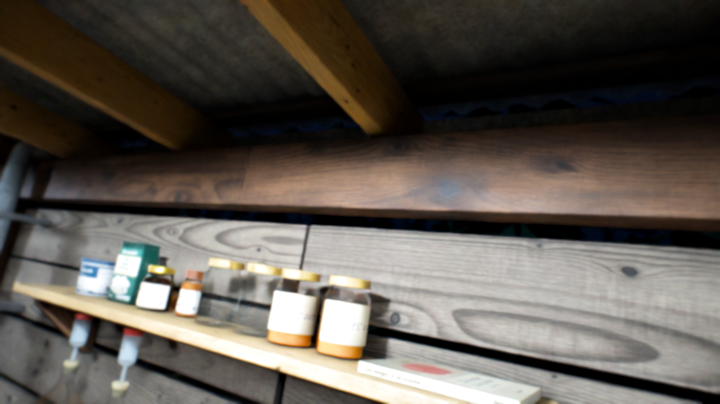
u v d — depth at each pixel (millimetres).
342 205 796
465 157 695
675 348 566
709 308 559
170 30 902
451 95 853
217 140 1215
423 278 769
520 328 667
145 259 1031
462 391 520
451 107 957
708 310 559
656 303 589
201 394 966
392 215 796
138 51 1004
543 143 637
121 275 1029
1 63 1216
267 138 1252
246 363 923
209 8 806
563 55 723
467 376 613
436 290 751
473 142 695
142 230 1242
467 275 731
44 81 1262
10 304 1447
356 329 697
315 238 917
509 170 653
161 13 862
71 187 1350
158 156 1147
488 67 794
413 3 687
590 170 595
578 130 617
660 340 576
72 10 893
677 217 532
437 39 760
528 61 752
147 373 1076
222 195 975
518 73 761
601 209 576
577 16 644
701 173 530
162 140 1085
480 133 692
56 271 1430
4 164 1678
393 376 569
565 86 758
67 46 886
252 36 871
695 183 530
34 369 1347
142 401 1059
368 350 788
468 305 717
